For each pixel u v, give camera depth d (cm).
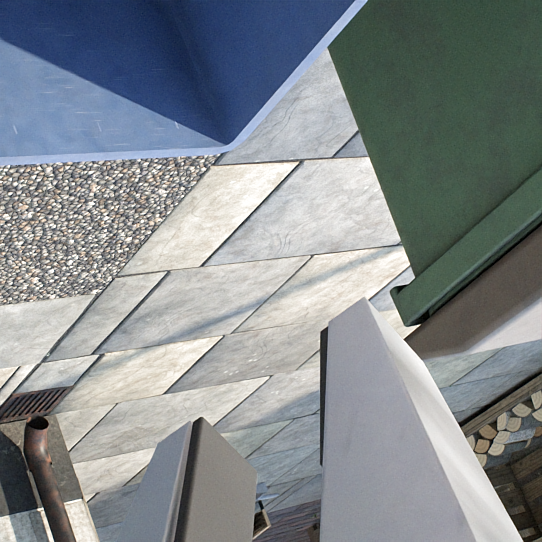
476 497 13.7
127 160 304.0
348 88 149.2
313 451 657.5
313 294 438.9
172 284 382.6
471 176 133.5
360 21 146.2
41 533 426.2
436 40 136.2
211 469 18.3
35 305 359.2
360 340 17.1
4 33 106.9
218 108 114.2
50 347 392.0
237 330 442.7
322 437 16.0
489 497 14.5
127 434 505.7
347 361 16.8
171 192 328.1
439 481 13.0
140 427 503.7
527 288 127.1
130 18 115.1
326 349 17.8
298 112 313.7
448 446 14.6
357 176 362.0
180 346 435.6
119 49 112.6
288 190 352.9
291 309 444.3
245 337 452.7
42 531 426.7
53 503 423.1
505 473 759.5
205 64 115.0
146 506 17.7
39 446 429.1
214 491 17.9
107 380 438.3
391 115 143.1
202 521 17.2
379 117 144.8
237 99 112.0
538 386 680.8
